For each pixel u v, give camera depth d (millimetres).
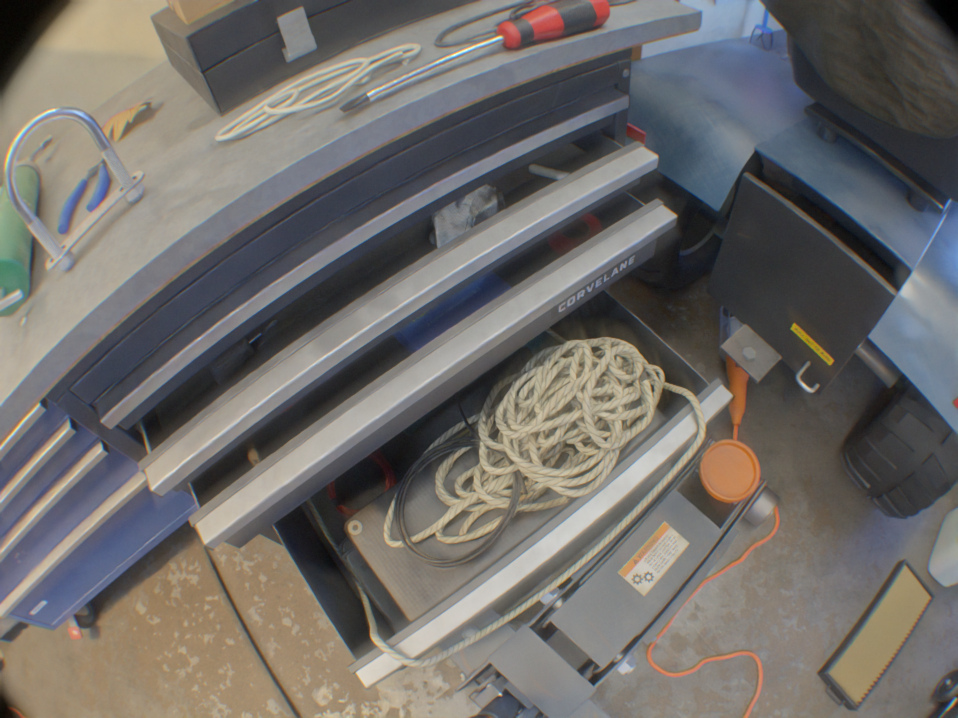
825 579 915
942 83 297
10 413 256
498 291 588
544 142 476
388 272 538
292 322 519
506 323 509
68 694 862
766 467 1055
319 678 920
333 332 442
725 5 1622
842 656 801
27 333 274
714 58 842
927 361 556
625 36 396
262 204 319
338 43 393
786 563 947
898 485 750
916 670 759
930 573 856
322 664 935
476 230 482
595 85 485
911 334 568
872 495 855
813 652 843
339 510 877
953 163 460
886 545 922
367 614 701
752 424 1107
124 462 745
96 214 300
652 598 800
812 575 925
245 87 366
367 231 425
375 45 402
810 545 957
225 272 381
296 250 413
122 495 764
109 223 320
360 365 605
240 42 328
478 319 513
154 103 438
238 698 895
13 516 596
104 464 712
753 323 914
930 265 544
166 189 325
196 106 400
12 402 253
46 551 702
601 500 634
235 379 492
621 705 855
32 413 520
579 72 458
